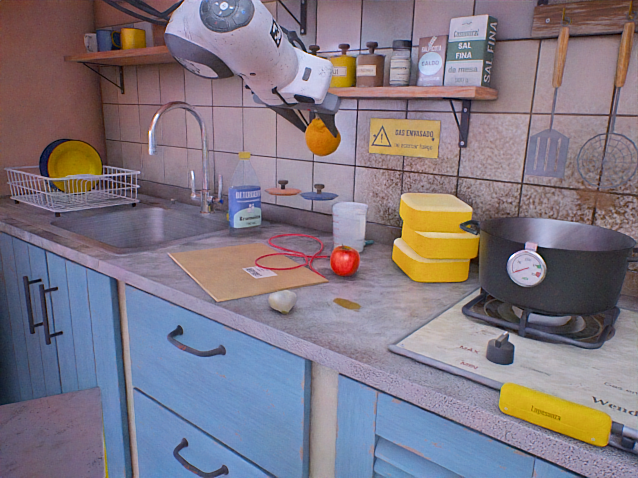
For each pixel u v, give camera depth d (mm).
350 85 1221
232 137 1632
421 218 994
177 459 986
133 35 1683
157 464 1134
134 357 1112
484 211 1146
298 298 917
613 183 973
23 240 1401
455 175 1173
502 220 913
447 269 1022
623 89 936
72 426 685
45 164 1750
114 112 2048
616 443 520
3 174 1866
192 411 1000
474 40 1001
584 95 978
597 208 997
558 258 711
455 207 993
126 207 1727
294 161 1481
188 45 672
